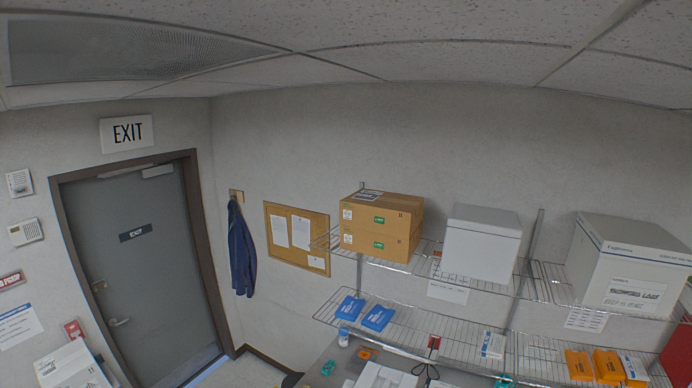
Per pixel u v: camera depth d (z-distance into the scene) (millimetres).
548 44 393
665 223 745
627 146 785
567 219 975
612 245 640
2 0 118
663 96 491
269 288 2014
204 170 1897
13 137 762
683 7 129
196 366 2123
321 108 1410
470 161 1129
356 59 707
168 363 1852
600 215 859
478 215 964
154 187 1696
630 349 889
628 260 617
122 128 1267
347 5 327
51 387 723
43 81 468
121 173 1420
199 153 1834
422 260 1354
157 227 1750
